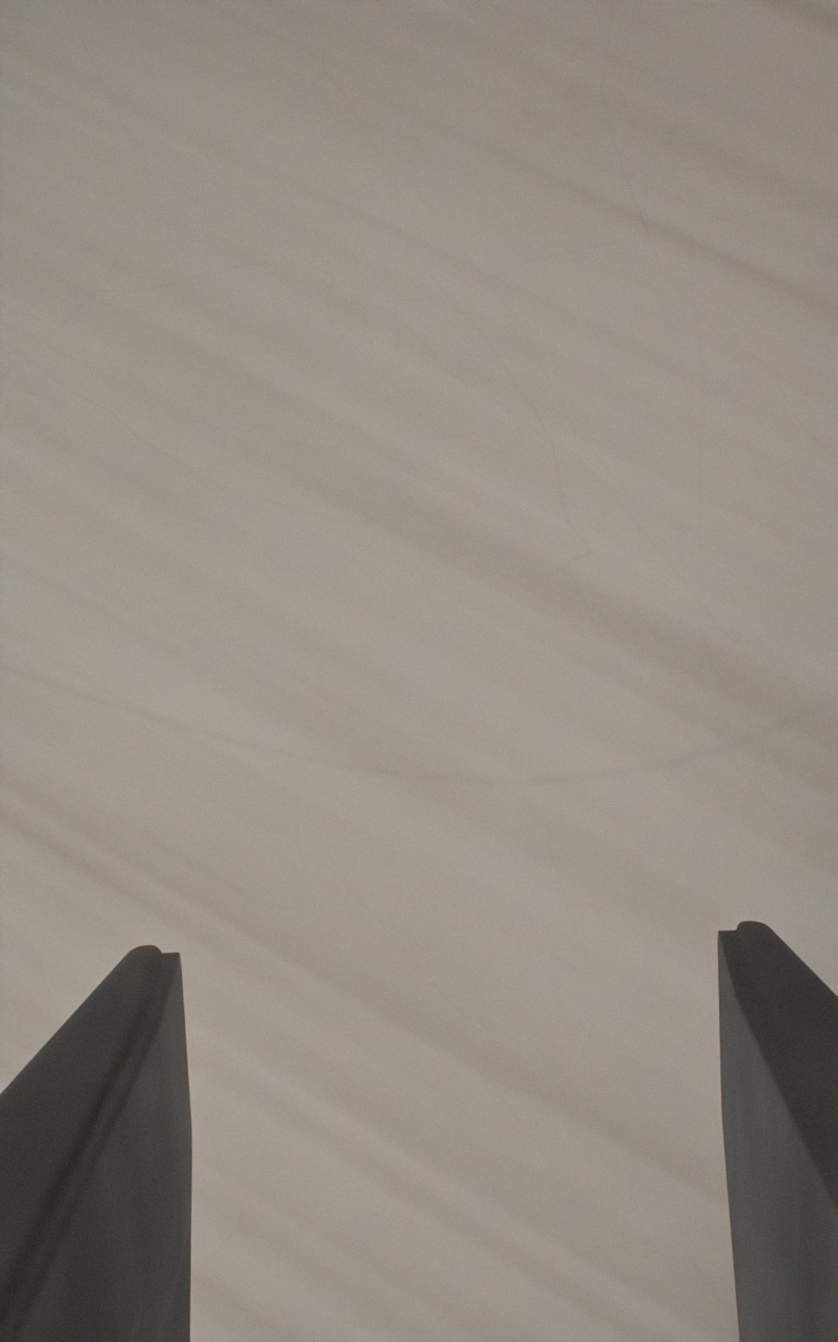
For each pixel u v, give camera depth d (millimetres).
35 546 290
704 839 265
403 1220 254
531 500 283
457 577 281
